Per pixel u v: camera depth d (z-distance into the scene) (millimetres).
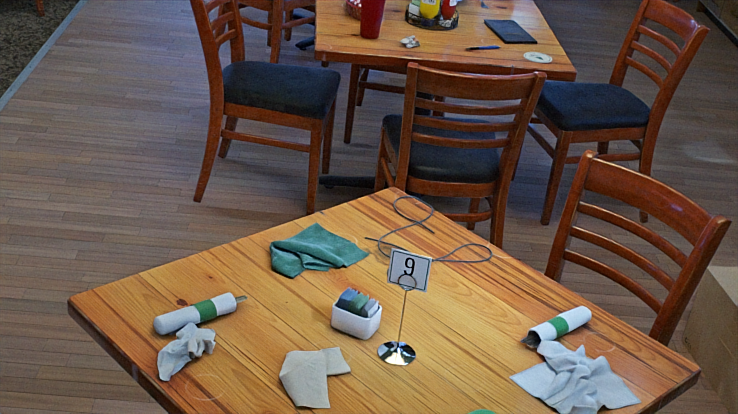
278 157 4251
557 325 1978
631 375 1917
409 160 3276
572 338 2004
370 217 2348
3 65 4789
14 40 5085
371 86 4297
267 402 1734
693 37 3694
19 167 3925
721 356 3109
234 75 3753
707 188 4445
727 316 3080
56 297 3199
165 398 1726
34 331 3034
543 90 3972
